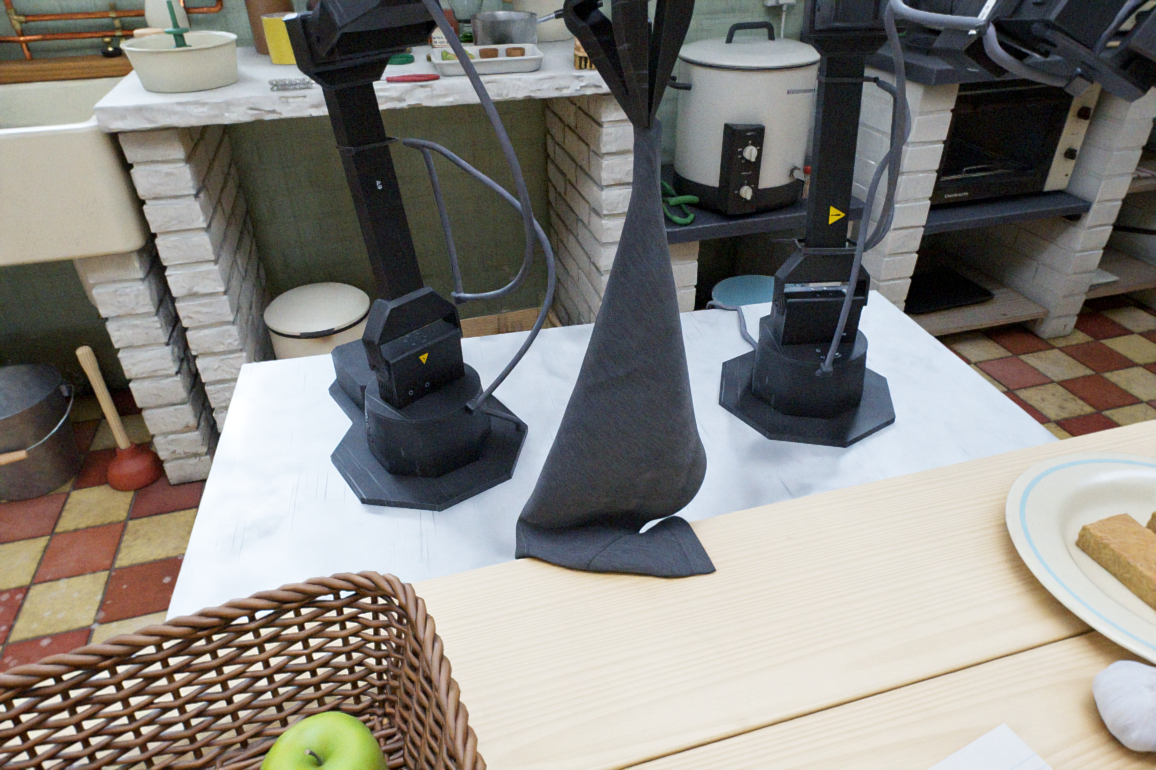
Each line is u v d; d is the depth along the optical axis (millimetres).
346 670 498
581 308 2081
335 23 559
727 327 1077
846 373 849
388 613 445
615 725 463
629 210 457
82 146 1370
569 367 992
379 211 709
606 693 482
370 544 727
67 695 400
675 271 1989
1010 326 2463
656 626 525
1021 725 460
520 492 787
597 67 426
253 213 2052
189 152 1519
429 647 398
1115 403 2088
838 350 862
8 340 2047
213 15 1792
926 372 972
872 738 454
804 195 1872
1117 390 2141
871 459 826
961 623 524
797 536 596
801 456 832
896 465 817
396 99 1466
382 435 778
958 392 933
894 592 548
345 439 852
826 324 861
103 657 400
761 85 1758
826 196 810
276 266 2146
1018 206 2116
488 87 1501
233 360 1685
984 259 2558
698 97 1834
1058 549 555
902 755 445
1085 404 2086
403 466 792
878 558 576
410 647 432
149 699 417
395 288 739
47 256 1454
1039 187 2140
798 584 555
